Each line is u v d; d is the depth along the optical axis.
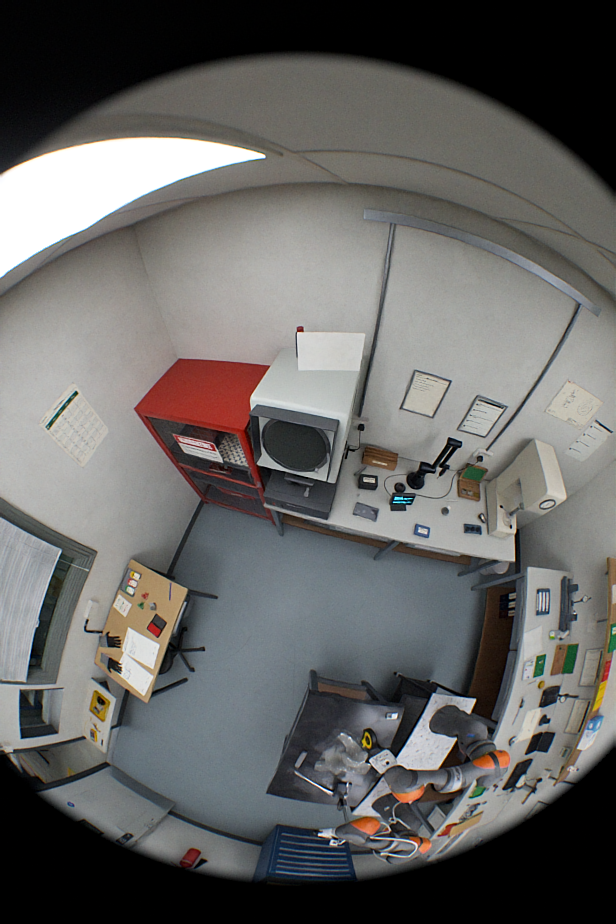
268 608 2.096
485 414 1.303
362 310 1.082
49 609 1.800
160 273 1.088
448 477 1.818
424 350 1.148
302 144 0.158
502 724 0.685
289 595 2.162
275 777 0.688
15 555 0.642
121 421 1.353
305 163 0.267
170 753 1.137
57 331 0.719
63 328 0.745
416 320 1.026
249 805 0.803
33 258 0.251
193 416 1.337
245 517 2.595
